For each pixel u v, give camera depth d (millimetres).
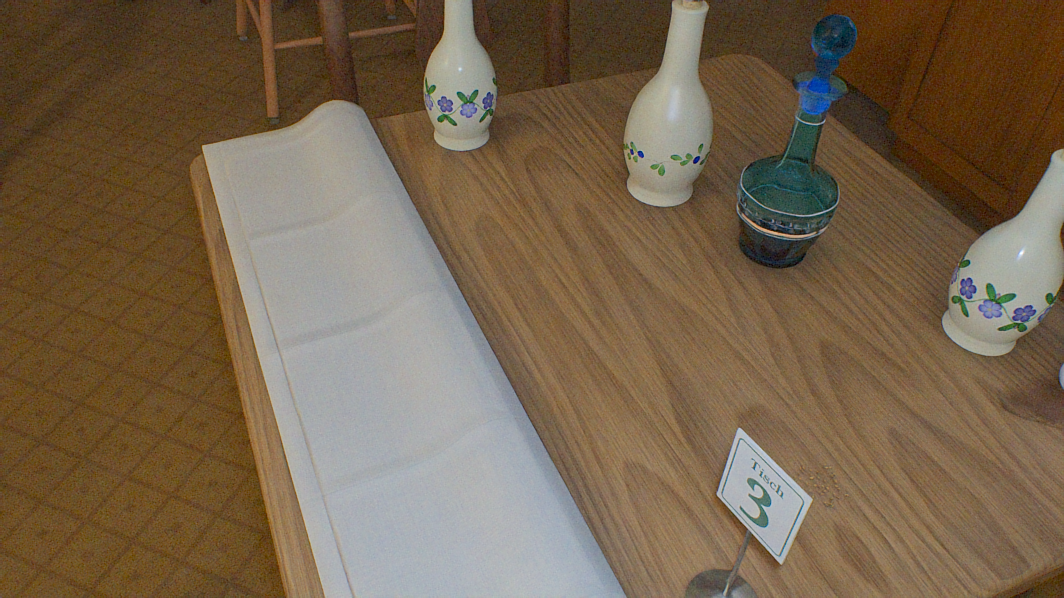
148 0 2972
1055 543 669
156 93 2527
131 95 2514
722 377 782
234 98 2524
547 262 890
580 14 3023
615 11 3051
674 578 634
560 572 600
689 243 922
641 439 727
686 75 876
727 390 771
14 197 2142
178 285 1932
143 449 1603
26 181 2192
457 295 820
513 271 878
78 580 1409
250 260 869
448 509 661
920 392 778
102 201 2144
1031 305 757
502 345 801
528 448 683
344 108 1035
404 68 2693
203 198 947
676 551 651
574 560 608
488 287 859
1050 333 841
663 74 886
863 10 2407
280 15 2927
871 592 632
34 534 1467
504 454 671
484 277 869
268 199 940
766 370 791
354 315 813
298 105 2509
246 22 2743
